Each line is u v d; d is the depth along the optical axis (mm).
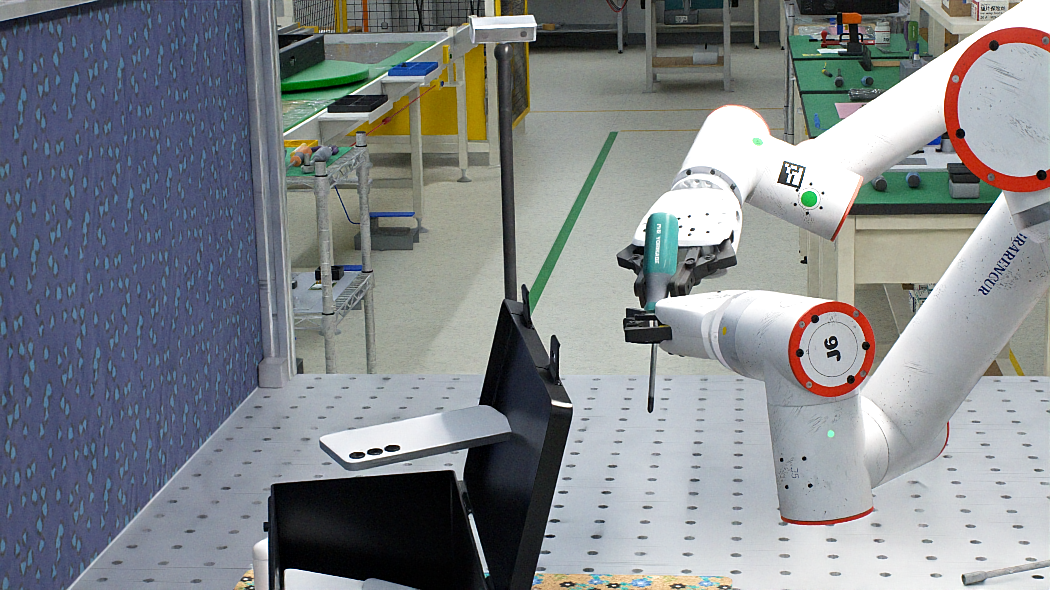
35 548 1901
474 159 10521
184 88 2403
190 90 2428
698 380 2730
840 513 1586
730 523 2137
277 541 1727
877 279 4454
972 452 2366
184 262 2402
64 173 1983
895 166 4790
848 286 4424
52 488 1948
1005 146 1343
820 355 1562
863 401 1654
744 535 2098
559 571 2007
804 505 1591
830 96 6313
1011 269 1541
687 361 6140
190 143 2428
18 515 1857
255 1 2680
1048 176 1325
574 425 2528
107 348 2114
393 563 1779
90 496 2059
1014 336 6340
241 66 2671
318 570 1771
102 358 2098
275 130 2709
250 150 2719
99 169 2089
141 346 2232
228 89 2605
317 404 2662
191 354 2431
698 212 1984
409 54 8156
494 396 1751
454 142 9739
